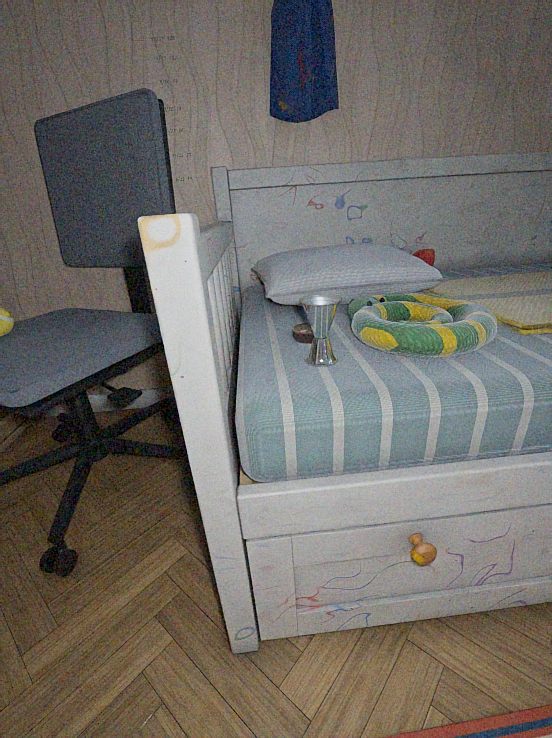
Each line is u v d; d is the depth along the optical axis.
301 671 0.523
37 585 0.677
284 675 0.520
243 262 1.076
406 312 0.613
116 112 0.742
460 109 0.989
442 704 0.476
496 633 0.550
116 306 1.149
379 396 0.421
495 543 0.501
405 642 0.549
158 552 0.730
